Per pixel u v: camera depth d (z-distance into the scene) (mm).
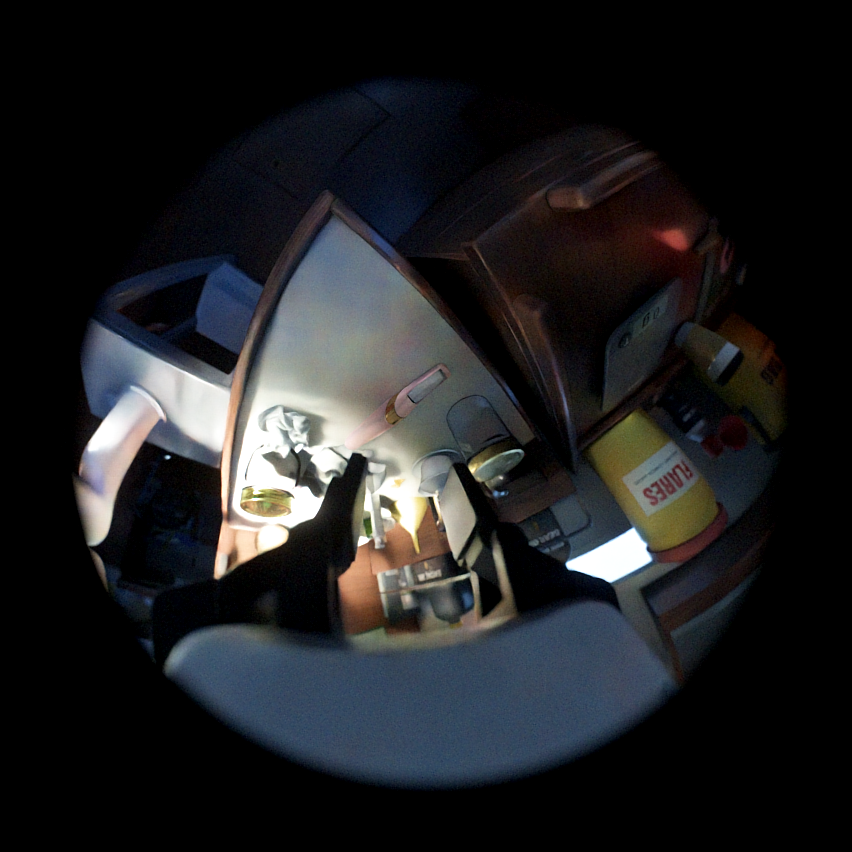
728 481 206
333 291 135
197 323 408
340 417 245
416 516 510
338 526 51
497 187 133
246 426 202
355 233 106
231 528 419
